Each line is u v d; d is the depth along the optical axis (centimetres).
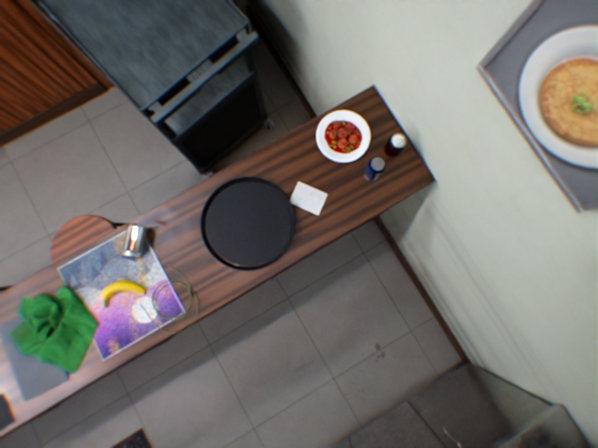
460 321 195.8
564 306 106.5
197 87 145.4
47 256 237.2
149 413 224.3
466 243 141.0
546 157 82.3
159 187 243.0
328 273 235.2
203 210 131.0
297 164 135.4
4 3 170.1
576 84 67.4
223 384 226.4
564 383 130.7
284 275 235.1
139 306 128.3
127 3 151.2
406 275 234.9
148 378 227.0
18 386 125.3
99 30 149.6
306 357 228.4
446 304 201.8
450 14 86.6
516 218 104.7
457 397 188.0
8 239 238.7
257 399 225.2
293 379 226.6
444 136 115.7
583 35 62.0
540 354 135.0
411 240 197.9
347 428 222.8
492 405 166.4
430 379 226.5
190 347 229.4
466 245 141.9
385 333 230.2
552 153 80.5
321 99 210.8
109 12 150.7
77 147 246.8
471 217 127.1
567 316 107.8
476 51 85.3
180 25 149.9
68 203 241.7
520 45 73.6
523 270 115.6
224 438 222.3
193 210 133.2
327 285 234.2
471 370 205.8
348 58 149.4
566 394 133.7
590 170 74.3
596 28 59.6
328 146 135.4
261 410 224.3
